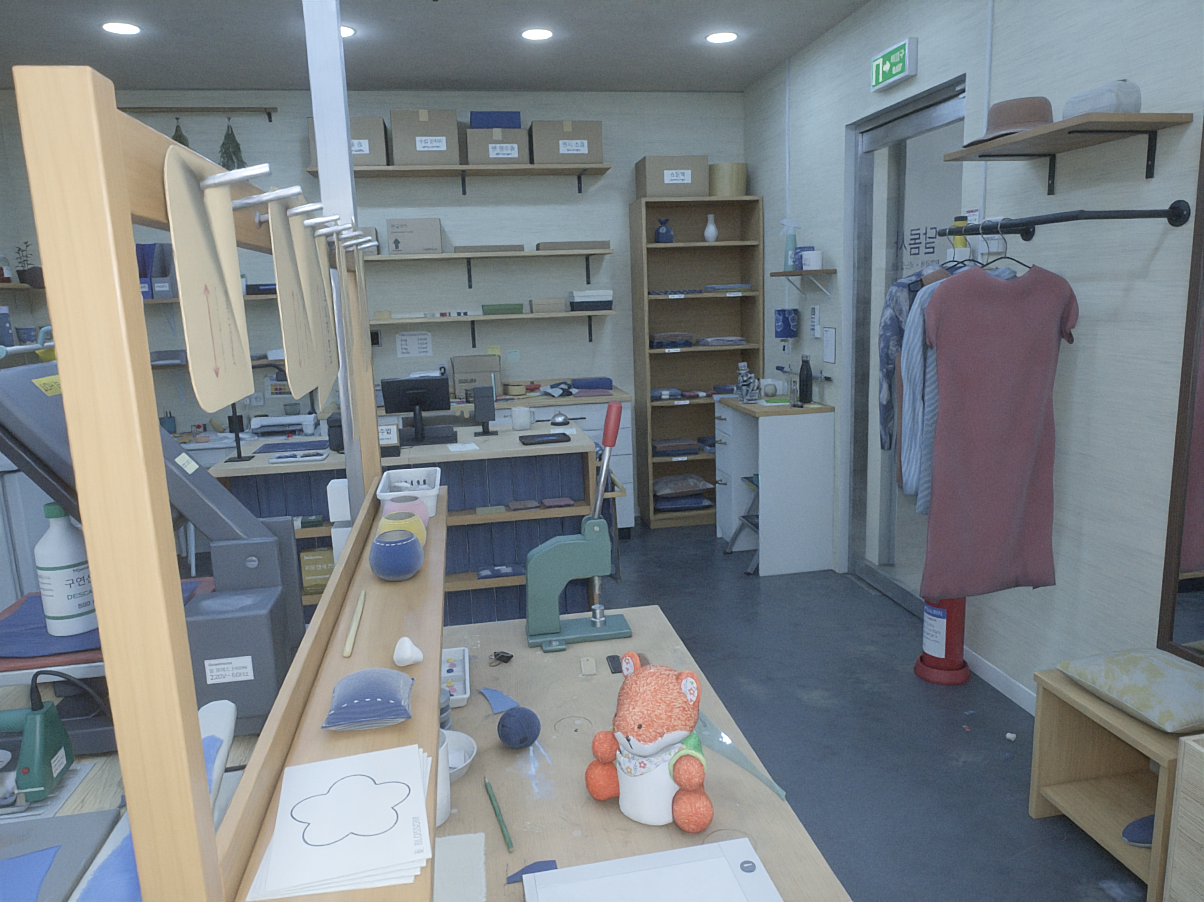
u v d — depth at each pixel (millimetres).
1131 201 2266
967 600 3154
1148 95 2187
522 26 3738
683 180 4841
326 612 925
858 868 2106
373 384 1585
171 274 4526
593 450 3173
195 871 474
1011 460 2453
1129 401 2321
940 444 2383
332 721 716
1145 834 1999
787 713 2884
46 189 401
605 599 4015
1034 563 2542
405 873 541
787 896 923
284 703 709
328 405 4791
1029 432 2439
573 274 5141
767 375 5058
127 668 448
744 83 4939
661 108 5063
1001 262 2825
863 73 3660
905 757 2590
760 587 4099
